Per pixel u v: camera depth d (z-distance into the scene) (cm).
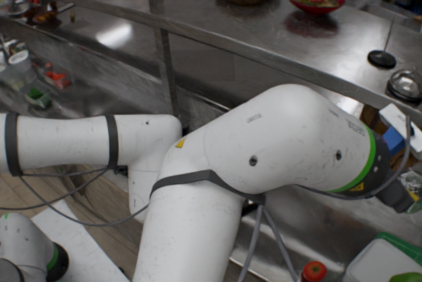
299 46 77.7
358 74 70.1
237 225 37.9
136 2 98.0
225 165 35.2
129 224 146.4
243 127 33.4
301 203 98.8
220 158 35.4
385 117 44.1
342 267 84.2
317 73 72.3
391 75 65.3
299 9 91.8
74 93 137.4
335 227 92.7
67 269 94.5
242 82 118.5
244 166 34.0
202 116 121.3
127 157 62.5
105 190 130.2
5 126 52.8
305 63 72.9
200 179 35.6
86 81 142.8
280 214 96.6
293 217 95.7
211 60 128.3
